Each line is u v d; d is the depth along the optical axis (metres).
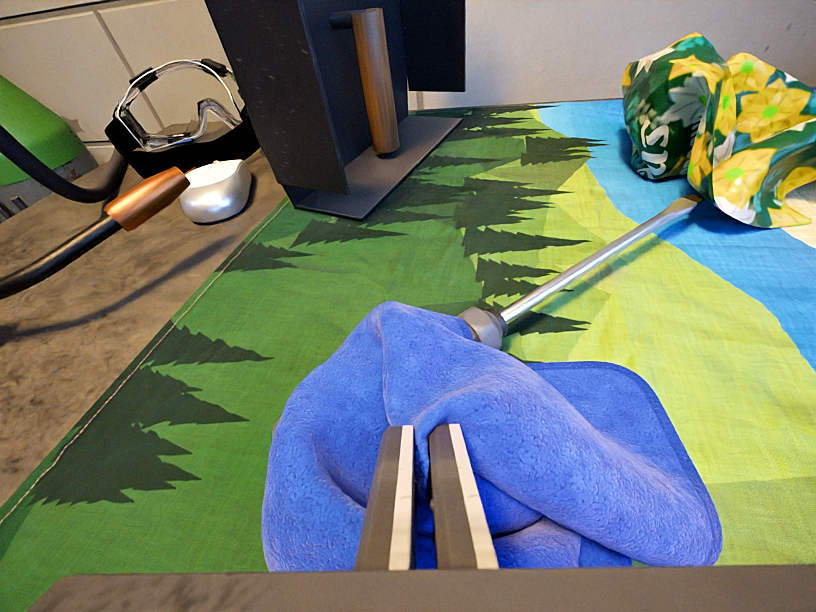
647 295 0.208
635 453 0.143
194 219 0.329
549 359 0.187
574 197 0.289
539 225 0.269
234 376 0.204
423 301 0.228
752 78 0.279
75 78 0.637
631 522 0.106
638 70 0.282
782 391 0.160
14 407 0.209
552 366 0.181
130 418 0.193
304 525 0.103
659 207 0.266
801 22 0.397
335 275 0.257
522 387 0.115
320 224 0.308
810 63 0.419
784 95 0.277
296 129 0.254
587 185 0.297
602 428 0.155
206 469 0.168
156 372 0.213
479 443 0.104
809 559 0.120
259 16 0.209
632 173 0.304
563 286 0.195
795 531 0.126
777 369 0.168
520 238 0.260
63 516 0.161
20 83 0.668
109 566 0.144
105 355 0.230
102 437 0.187
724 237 0.235
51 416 0.201
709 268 0.217
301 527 0.104
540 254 0.246
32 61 0.631
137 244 0.325
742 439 0.148
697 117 0.251
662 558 0.108
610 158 0.327
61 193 0.319
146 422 0.190
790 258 0.215
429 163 0.366
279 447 0.120
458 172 0.344
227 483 0.162
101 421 0.194
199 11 0.518
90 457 0.179
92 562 0.146
